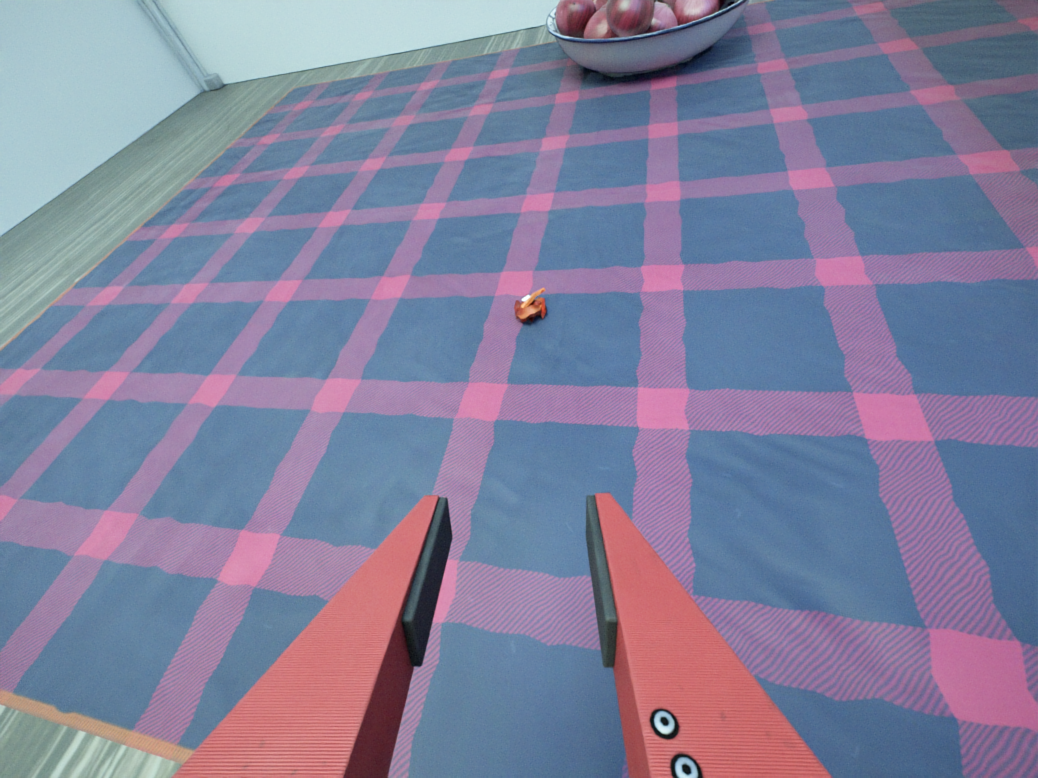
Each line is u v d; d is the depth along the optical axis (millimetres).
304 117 593
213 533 231
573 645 169
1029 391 193
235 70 754
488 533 202
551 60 539
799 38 439
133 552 234
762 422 208
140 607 215
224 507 240
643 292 274
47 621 220
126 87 668
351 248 373
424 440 240
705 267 276
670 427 216
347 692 62
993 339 210
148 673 195
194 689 187
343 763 54
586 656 166
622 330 259
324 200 436
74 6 609
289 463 249
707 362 234
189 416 288
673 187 334
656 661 65
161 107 715
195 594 213
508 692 164
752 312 248
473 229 354
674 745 55
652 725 57
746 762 53
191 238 443
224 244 422
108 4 646
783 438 201
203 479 255
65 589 229
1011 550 161
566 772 148
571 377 246
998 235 246
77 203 565
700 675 63
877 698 144
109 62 648
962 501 173
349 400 269
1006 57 346
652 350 246
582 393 238
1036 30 360
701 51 432
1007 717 137
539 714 159
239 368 308
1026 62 337
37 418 318
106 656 204
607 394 234
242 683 185
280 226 422
